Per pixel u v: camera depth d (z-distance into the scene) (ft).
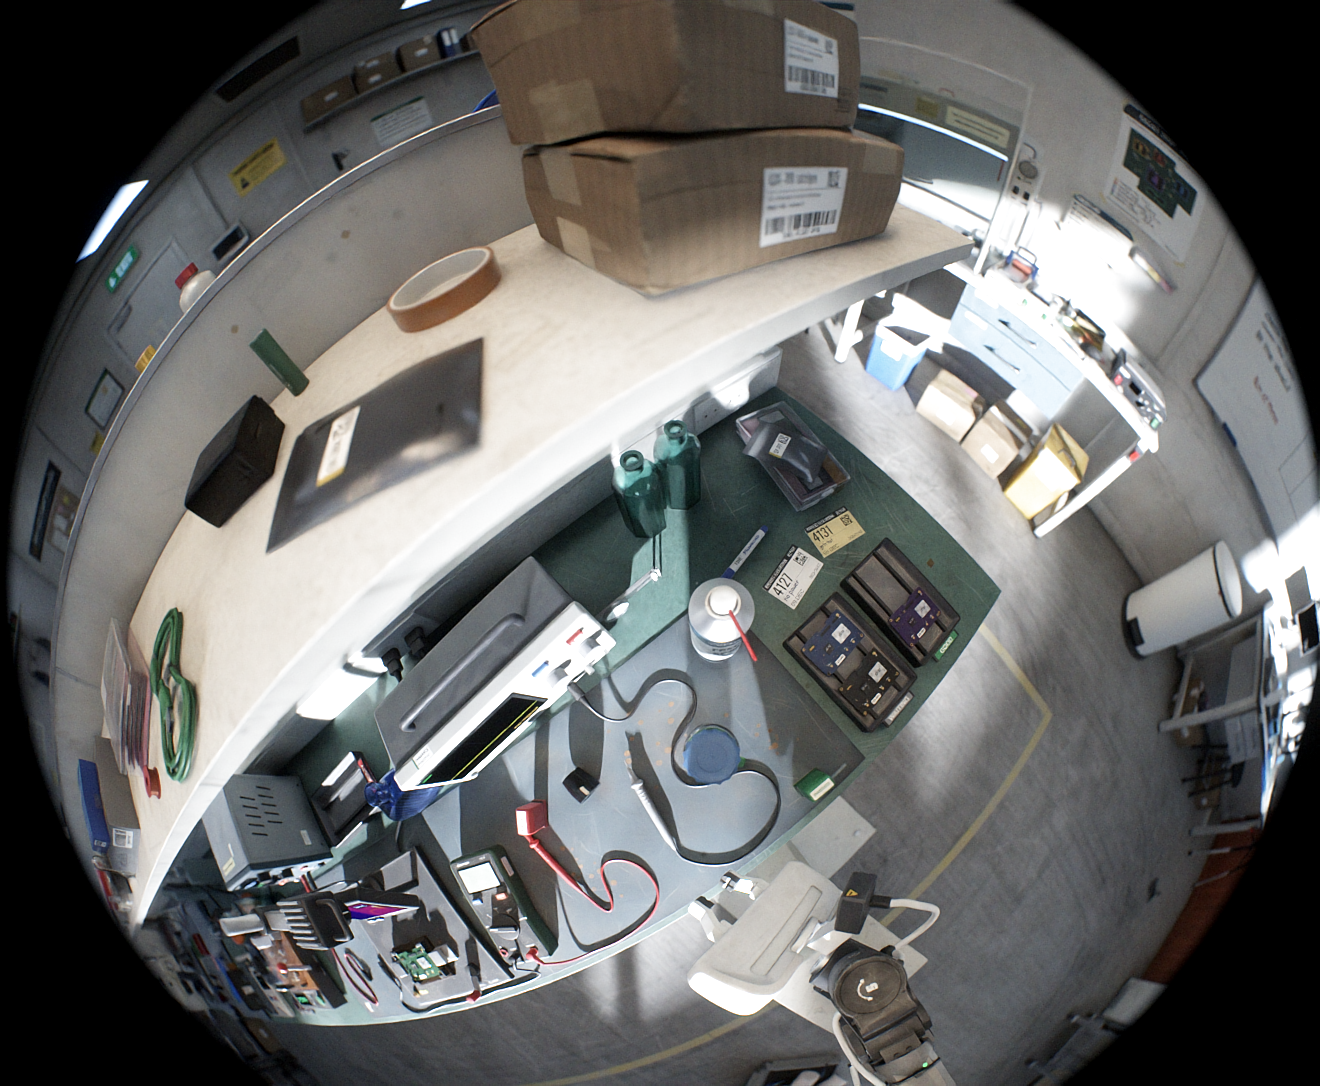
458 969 1.054
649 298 0.612
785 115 0.372
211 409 0.559
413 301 0.739
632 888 1.296
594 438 0.541
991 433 4.242
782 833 1.345
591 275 0.674
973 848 2.846
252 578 0.468
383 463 0.490
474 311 0.672
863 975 0.520
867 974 0.518
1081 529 4.162
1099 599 3.694
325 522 0.488
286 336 0.635
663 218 0.462
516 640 1.265
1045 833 2.648
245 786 1.055
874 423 5.163
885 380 5.375
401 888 1.137
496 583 1.906
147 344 2.449
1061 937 1.728
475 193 0.708
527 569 1.411
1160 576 3.173
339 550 0.462
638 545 1.918
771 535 1.878
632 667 1.683
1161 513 2.852
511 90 0.325
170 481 0.532
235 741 0.365
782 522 1.901
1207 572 1.717
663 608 1.784
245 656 0.408
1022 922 2.150
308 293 0.603
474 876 1.236
